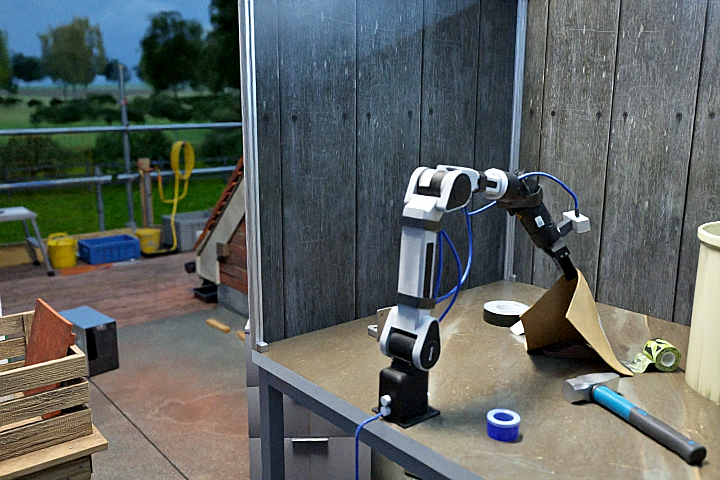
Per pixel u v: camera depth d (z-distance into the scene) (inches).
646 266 67.15
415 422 45.37
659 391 50.60
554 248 51.76
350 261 64.51
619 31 65.96
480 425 45.35
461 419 46.17
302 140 58.56
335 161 61.28
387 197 66.18
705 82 60.41
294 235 59.75
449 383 51.86
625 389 50.92
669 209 64.55
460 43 69.05
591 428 45.00
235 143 1210.96
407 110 65.91
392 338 46.10
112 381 131.23
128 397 124.41
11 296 185.08
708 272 48.74
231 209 158.36
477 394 49.99
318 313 63.06
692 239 63.24
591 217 71.15
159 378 132.73
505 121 75.82
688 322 64.63
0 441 57.43
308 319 62.41
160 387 128.69
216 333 157.64
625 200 67.91
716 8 58.86
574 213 54.26
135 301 181.05
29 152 992.45
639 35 64.48
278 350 58.33
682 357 57.11
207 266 172.84
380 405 46.47
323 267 62.50
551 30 71.78
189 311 173.00
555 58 71.87
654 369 54.62
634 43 64.96
